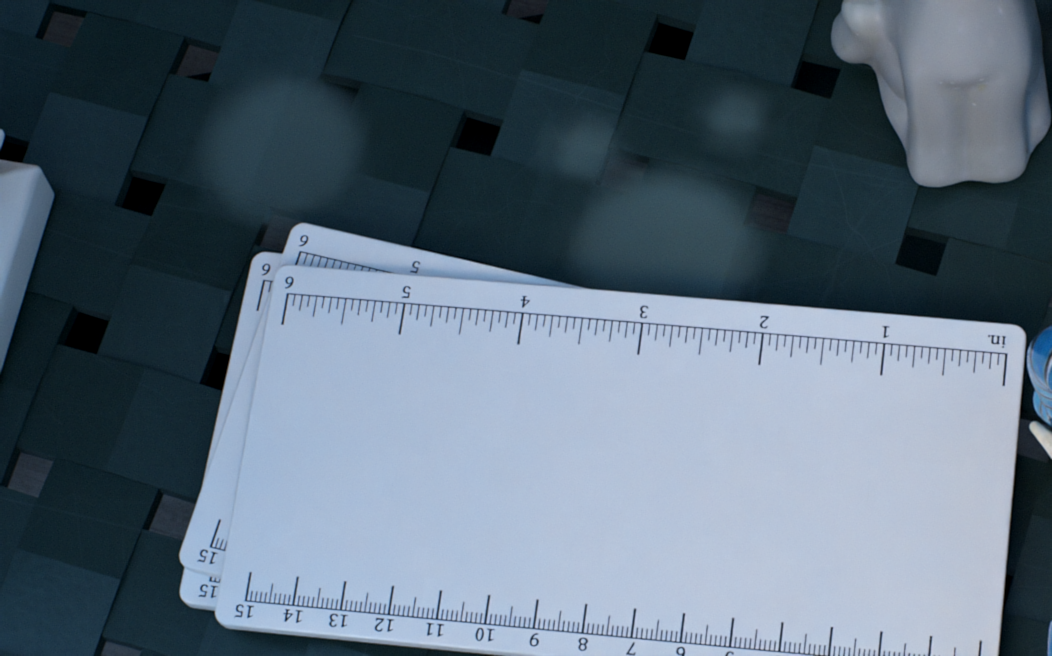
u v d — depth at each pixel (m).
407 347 0.619
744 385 0.612
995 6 0.584
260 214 0.646
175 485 0.625
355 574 0.603
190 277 0.640
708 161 0.644
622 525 0.603
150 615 0.616
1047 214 0.636
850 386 0.611
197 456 0.628
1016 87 0.602
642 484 0.606
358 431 0.613
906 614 0.594
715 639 0.594
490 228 0.641
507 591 0.600
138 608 0.617
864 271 0.634
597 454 0.609
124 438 0.628
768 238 0.638
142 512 0.624
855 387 0.611
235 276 0.640
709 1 0.657
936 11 0.583
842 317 0.616
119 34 0.663
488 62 0.655
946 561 0.598
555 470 0.608
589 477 0.607
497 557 0.602
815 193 0.641
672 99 0.650
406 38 0.658
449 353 0.618
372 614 0.600
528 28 0.658
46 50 0.662
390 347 0.619
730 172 0.643
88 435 0.630
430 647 0.599
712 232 0.636
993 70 0.594
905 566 0.598
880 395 0.610
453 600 0.600
